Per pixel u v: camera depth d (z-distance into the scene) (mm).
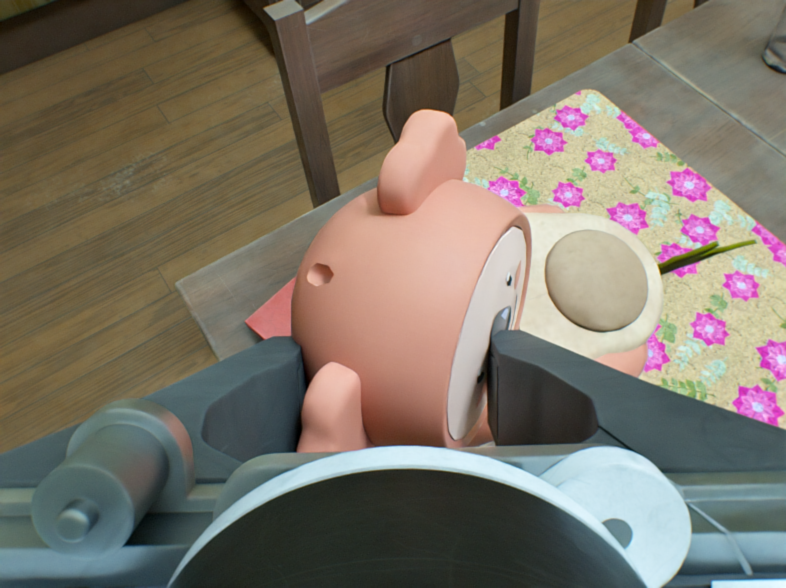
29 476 94
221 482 93
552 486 66
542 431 139
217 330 683
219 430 125
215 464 97
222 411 126
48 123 1912
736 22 928
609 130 819
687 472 92
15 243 1683
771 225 740
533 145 808
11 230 1706
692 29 922
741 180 775
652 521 67
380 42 781
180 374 1479
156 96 1963
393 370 141
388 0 748
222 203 1739
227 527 61
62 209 1740
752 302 684
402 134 152
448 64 870
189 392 128
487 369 167
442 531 51
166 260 1646
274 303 673
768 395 630
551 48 2041
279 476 66
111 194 1764
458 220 147
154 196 1757
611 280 202
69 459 77
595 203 758
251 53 2058
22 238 1691
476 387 164
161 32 2121
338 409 140
